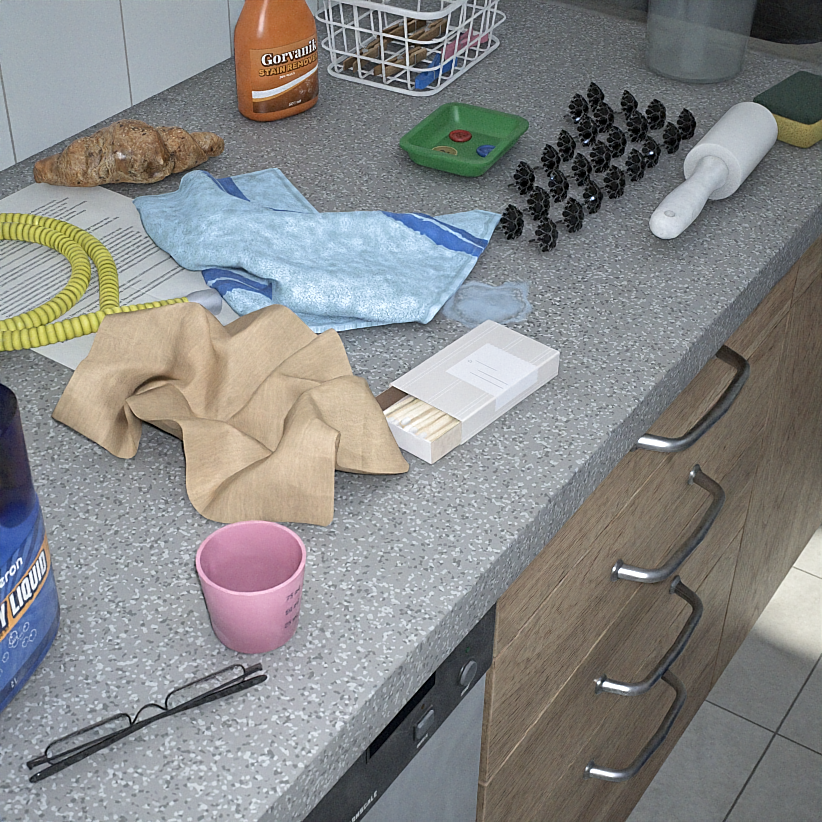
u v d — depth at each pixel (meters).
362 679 0.755
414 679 0.790
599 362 1.002
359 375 0.985
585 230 1.158
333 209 1.181
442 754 0.999
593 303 1.066
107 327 0.910
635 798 1.595
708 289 1.085
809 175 1.244
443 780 1.020
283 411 0.905
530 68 1.429
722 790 1.817
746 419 1.414
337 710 0.737
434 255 1.105
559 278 1.095
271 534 0.780
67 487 0.881
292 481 0.828
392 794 0.942
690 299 1.073
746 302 1.108
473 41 1.404
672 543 1.341
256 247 1.036
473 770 1.071
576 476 0.906
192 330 0.943
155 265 1.102
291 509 0.843
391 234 1.106
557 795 1.299
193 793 0.693
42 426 0.932
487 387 0.940
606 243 1.141
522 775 1.180
